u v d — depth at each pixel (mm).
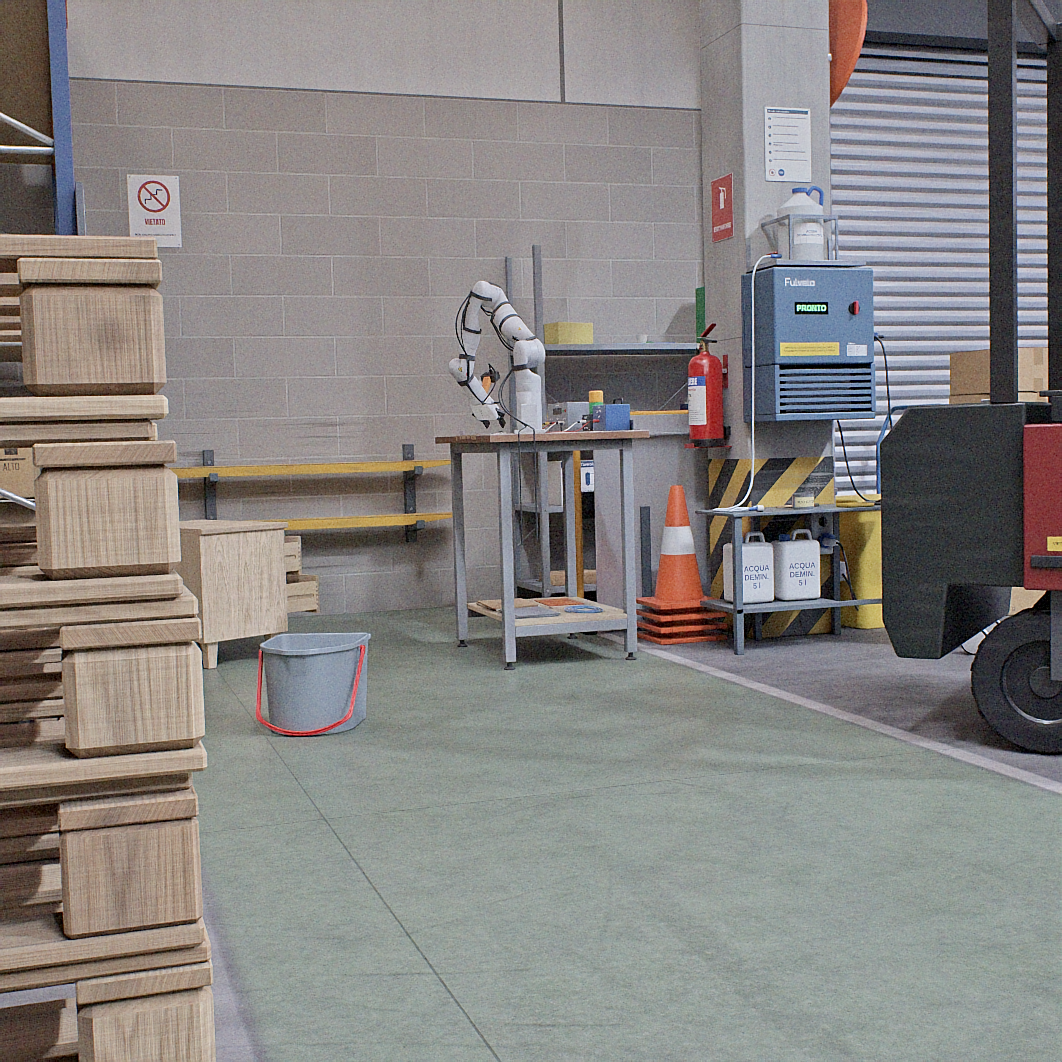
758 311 5632
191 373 6891
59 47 4053
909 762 3649
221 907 2656
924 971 2245
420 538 7303
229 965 2358
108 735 985
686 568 5890
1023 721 3694
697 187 7682
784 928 2458
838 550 5947
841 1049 1971
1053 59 4398
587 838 3042
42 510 964
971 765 3598
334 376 7114
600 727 4198
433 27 7172
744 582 5584
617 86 7503
